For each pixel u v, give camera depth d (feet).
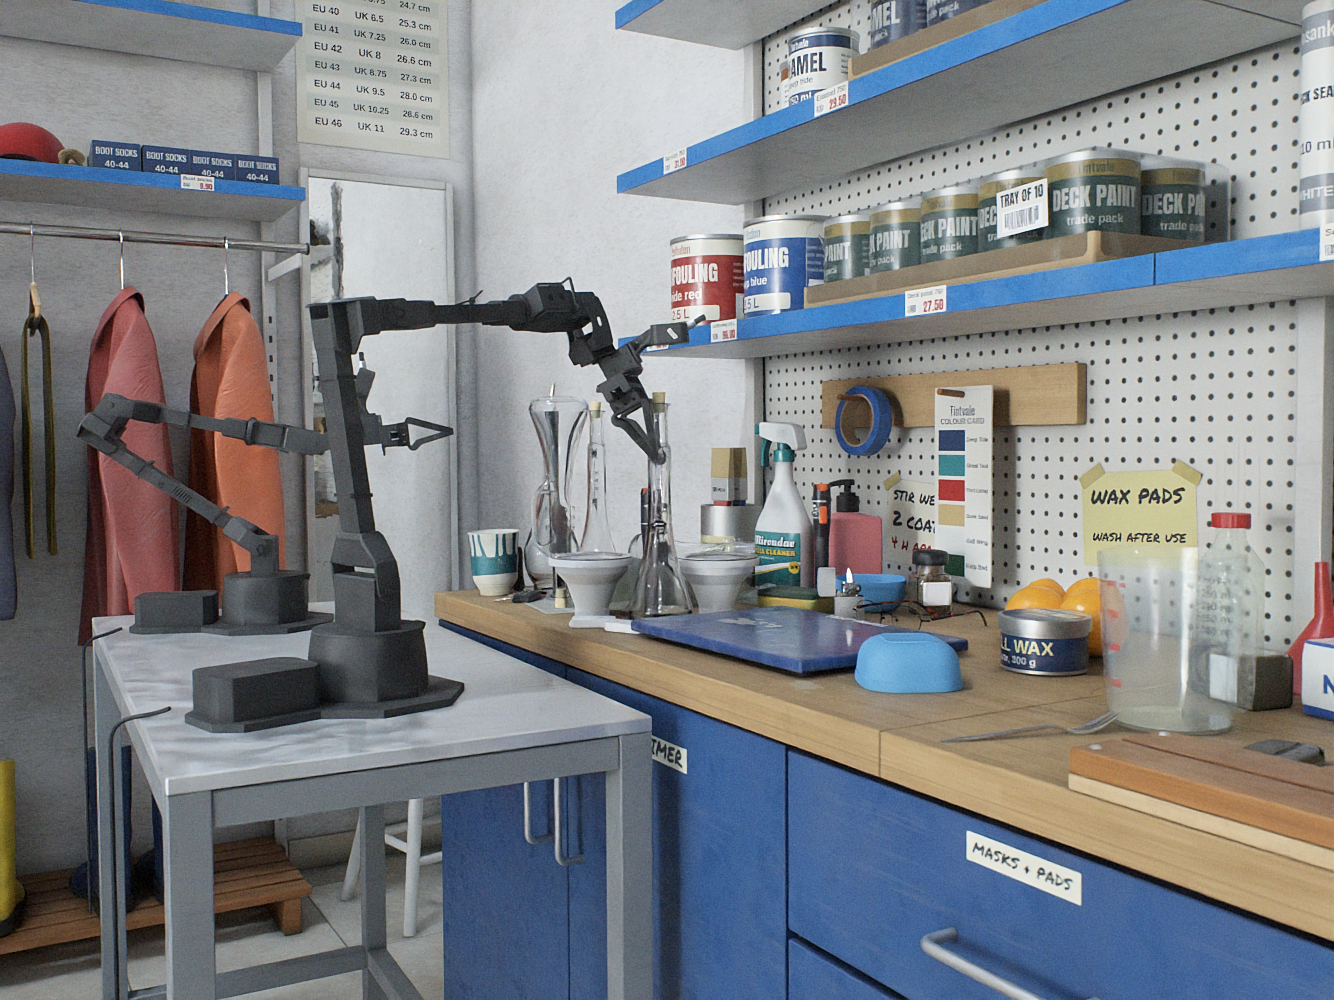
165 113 9.975
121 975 6.711
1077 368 5.188
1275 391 4.479
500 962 5.835
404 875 10.544
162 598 6.134
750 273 6.125
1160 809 2.557
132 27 9.122
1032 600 4.568
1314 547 4.269
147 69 9.896
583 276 9.399
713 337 6.078
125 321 8.194
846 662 4.145
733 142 5.878
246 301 8.956
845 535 5.865
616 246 8.920
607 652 4.734
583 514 9.513
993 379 5.602
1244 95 4.553
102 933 6.660
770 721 3.788
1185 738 2.836
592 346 5.080
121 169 8.876
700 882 4.216
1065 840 2.781
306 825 10.747
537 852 5.419
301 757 3.700
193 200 9.371
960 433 5.585
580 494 9.549
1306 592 4.299
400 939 9.193
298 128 10.503
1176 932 2.555
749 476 7.304
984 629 5.083
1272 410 4.491
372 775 3.770
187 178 8.954
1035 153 5.436
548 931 5.339
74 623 9.764
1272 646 4.517
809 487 6.947
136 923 8.723
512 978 5.711
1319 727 3.344
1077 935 2.784
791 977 3.762
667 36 7.019
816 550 5.753
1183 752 2.713
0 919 8.413
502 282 10.786
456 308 4.687
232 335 8.598
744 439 7.539
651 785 4.227
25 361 8.277
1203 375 4.735
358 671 4.329
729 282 6.535
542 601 6.037
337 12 10.636
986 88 4.891
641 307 8.621
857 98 5.069
